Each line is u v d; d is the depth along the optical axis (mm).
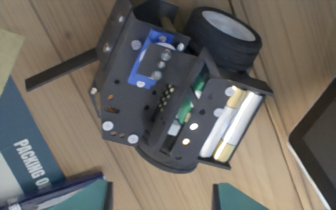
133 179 478
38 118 438
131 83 392
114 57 388
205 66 392
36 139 445
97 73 407
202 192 497
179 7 421
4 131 437
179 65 377
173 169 425
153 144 399
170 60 374
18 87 424
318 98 474
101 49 407
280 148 493
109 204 249
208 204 504
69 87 432
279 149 493
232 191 257
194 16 400
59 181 465
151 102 404
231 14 431
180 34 387
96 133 453
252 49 397
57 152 454
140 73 374
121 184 478
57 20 408
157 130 399
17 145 444
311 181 449
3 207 454
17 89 424
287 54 454
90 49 418
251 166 495
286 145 492
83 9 408
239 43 391
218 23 417
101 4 409
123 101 400
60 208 238
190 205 501
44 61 419
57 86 430
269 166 499
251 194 508
